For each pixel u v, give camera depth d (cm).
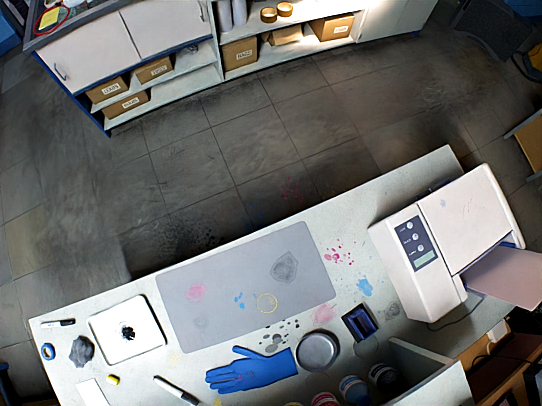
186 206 165.1
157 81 155.2
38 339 69.1
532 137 174.4
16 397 121.1
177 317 74.2
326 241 81.8
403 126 184.2
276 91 188.2
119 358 69.6
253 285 77.6
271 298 76.7
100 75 128.2
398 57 201.8
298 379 70.5
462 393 40.6
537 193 174.0
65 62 109.4
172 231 160.6
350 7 161.6
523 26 166.7
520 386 57.7
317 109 185.2
